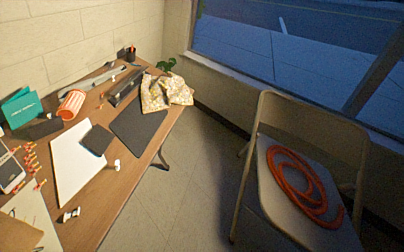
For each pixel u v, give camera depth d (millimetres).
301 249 640
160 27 1487
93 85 786
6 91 594
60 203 398
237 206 763
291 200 626
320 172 722
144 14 1217
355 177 825
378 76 733
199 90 1412
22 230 343
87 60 873
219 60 1287
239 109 1187
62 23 706
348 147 653
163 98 743
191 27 1378
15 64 596
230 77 1140
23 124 593
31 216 378
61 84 777
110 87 800
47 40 671
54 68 727
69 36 749
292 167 735
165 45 1569
